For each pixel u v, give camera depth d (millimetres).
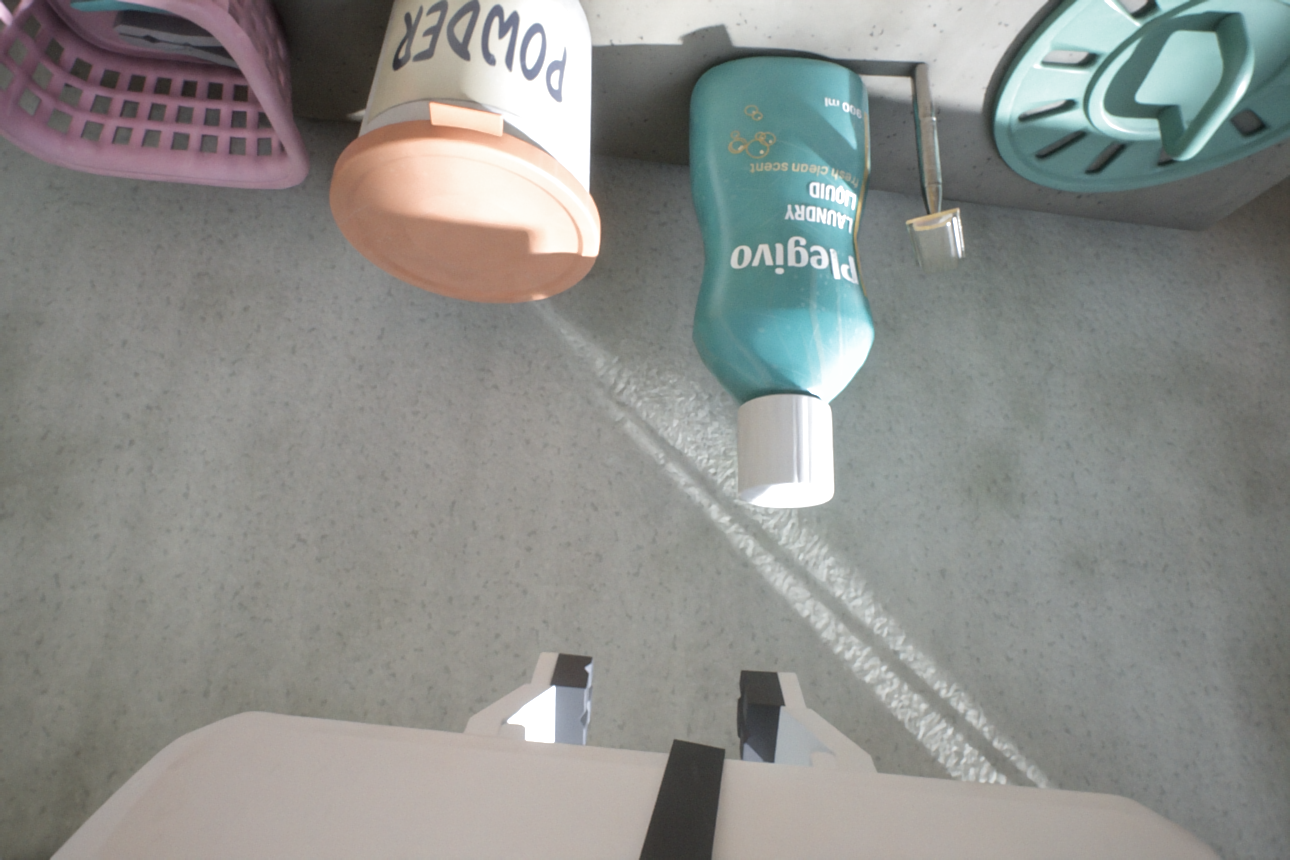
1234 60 337
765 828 120
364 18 380
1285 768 417
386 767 130
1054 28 354
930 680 408
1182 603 441
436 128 284
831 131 369
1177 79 380
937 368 470
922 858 115
